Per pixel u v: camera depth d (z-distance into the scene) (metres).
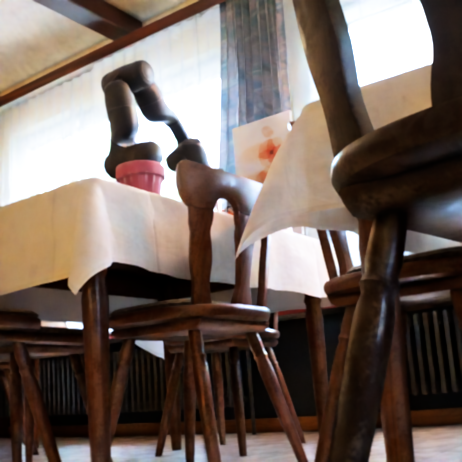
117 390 1.834
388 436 1.141
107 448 1.541
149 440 3.506
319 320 2.488
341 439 0.599
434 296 1.409
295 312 3.220
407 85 1.141
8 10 4.266
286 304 2.717
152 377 3.789
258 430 3.527
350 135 0.660
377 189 0.638
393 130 0.583
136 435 4.026
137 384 3.822
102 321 1.601
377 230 0.659
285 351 3.525
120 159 2.454
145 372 3.816
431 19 0.572
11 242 1.699
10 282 1.679
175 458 2.438
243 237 1.183
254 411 3.433
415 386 2.901
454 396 2.983
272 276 2.118
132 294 2.768
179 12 4.016
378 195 0.640
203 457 2.406
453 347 2.876
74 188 1.591
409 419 1.146
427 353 2.893
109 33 4.393
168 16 4.065
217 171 1.788
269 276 2.094
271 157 3.458
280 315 3.269
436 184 0.603
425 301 1.492
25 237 1.671
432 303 1.547
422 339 2.964
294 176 1.208
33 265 1.624
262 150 3.497
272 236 2.189
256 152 3.518
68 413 4.113
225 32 3.853
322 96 0.695
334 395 1.413
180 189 1.736
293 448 1.871
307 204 1.189
